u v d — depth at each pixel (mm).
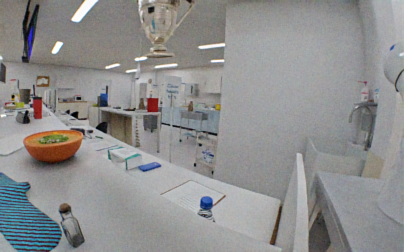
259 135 1744
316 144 1333
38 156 294
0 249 83
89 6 1708
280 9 1438
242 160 1883
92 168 363
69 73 5985
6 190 165
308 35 1317
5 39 2002
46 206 189
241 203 640
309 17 1273
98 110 3716
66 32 2476
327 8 1137
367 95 902
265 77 1650
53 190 236
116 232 183
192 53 4433
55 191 235
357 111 1111
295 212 253
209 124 5554
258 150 1760
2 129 521
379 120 553
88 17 2047
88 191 265
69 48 3529
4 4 1040
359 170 681
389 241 109
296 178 403
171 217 235
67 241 142
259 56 1661
